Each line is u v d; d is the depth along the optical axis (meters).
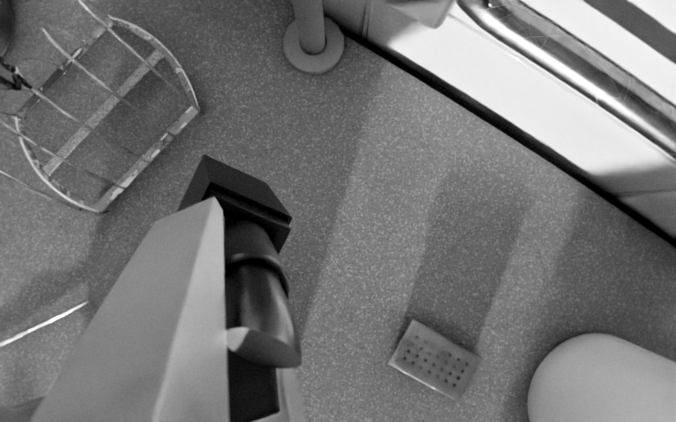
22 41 0.329
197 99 0.325
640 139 0.237
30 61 0.328
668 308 0.314
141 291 0.070
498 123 0.355
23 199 0.325
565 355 0.295
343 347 0.318
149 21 0.327
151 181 0.324
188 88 0.311
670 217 0.299
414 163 0.320
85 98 0.326
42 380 0.321
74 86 0.327
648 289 0.315
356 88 0.323
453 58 0.283
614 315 0.315
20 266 0.324
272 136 0.323
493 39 0.235
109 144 0.325
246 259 0.092
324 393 0.317
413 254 0.319
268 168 0.322
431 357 0.305
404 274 0.318
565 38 0.154
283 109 0.323
